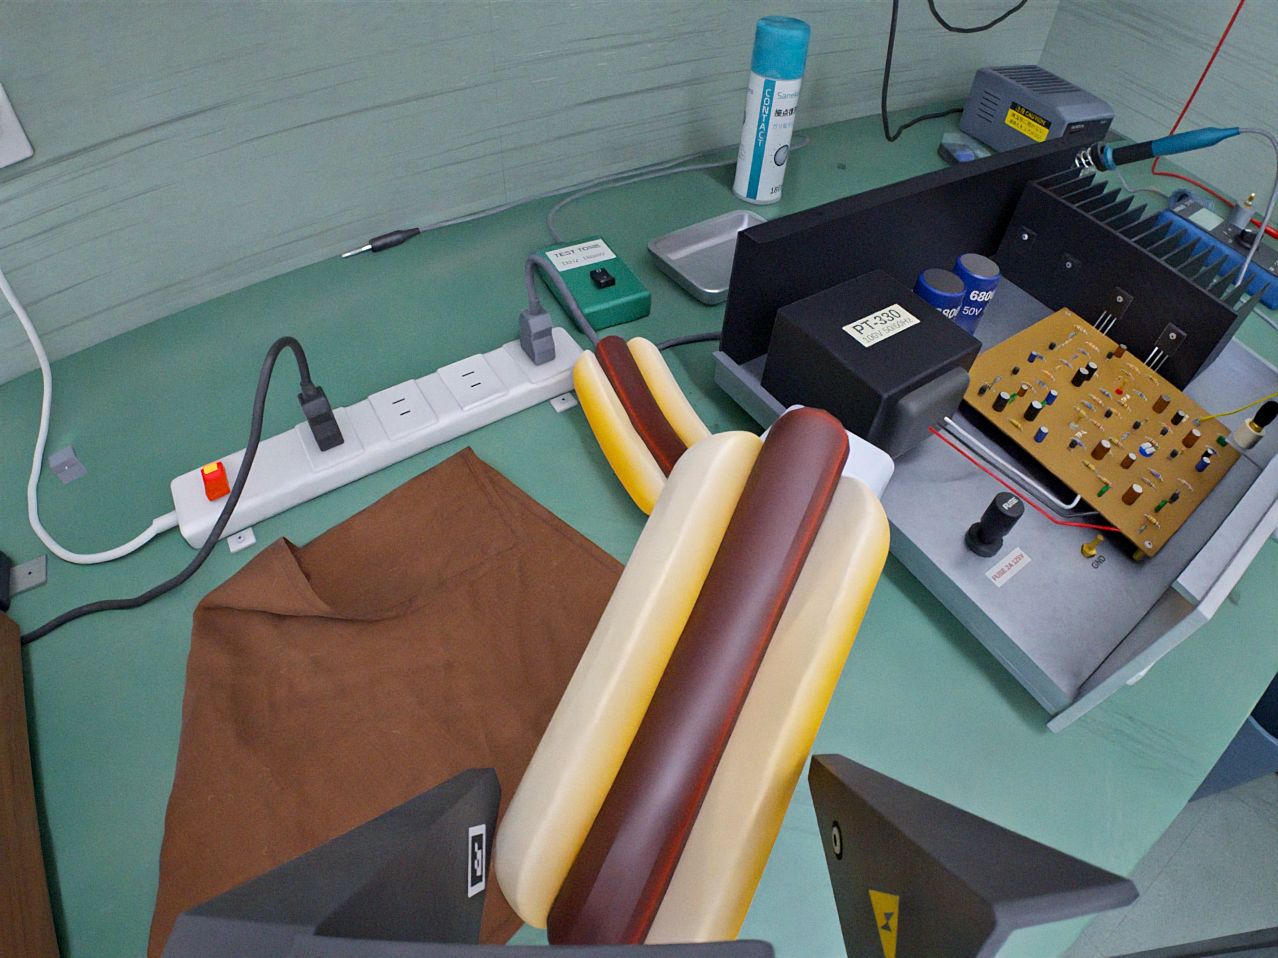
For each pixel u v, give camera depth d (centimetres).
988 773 32.7
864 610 17.4
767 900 29.0
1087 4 85.3
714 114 72.5
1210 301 43.3
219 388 48.1
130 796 30.1
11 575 37.0
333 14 46.1
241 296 55.1
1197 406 46.4
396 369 49.7
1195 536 40.4
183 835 28.1
